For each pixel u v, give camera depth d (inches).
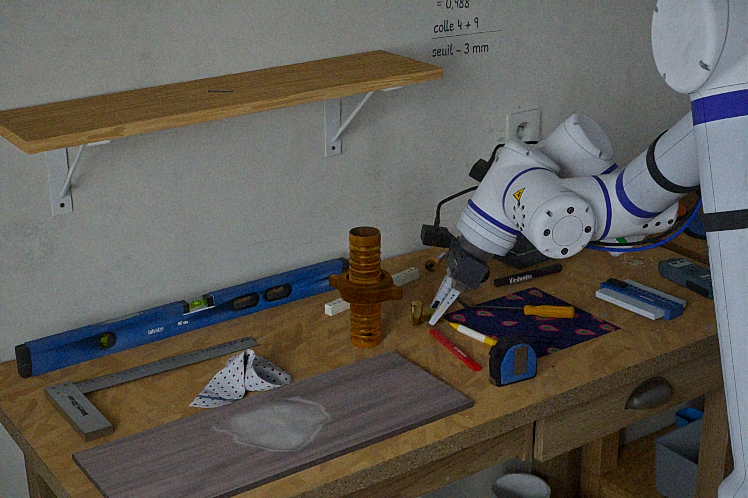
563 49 89.64
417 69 73.22
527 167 68.83
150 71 70.05
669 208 67.54
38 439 60.97
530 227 65.46
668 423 113.03
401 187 84.30
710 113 45.40
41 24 65.32
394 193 84.08
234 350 70.45
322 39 76.53
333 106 78.46
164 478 56.69
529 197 66.30
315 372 67.89
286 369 68.28
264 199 77.64
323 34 76.46
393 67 73.87
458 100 84.98
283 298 77.00
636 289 77.17
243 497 55.70
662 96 98.05
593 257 84.66
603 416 70.29
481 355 69.80
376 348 70.81
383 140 82.03
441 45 82.52
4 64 64.78
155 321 71.60
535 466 98.60
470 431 61.69
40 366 67.79
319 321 74.58
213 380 66.70
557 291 78.83
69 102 66.70
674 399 74.11
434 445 60.38
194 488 55.84
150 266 74.09
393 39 79.90
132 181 71.55
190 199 74.33
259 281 75.90
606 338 71.86
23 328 70.24
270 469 57.38
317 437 60.24
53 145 60.04
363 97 79.89
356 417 62.17
